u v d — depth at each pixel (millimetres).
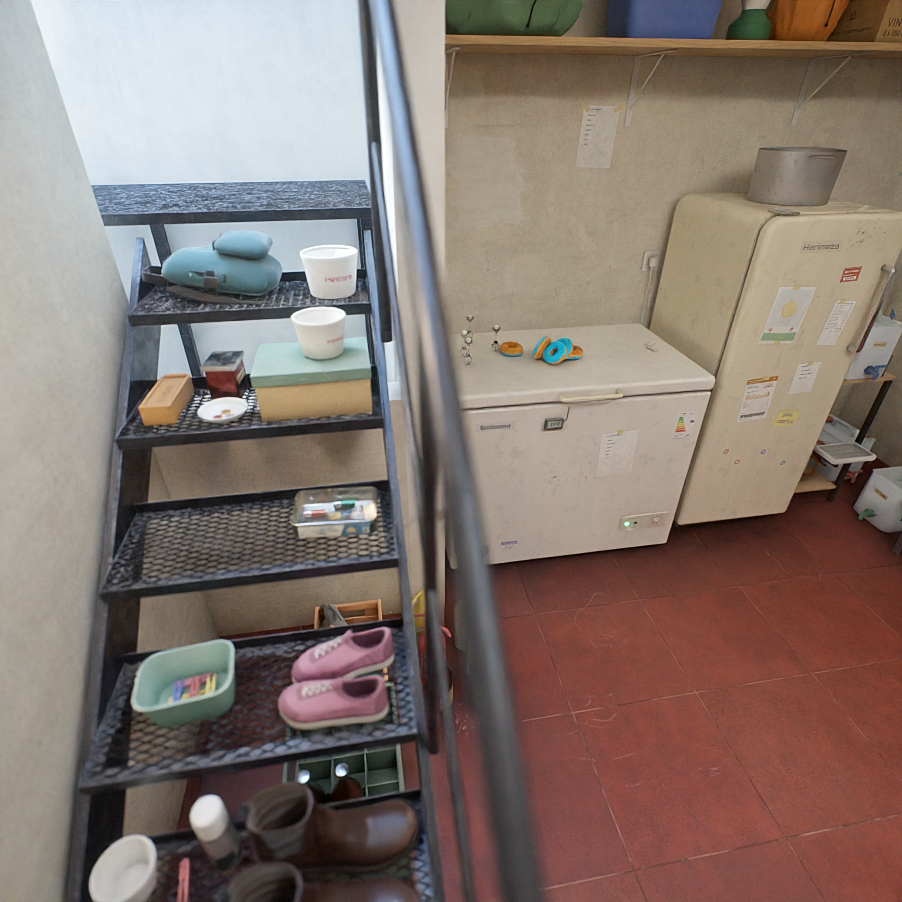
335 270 1331
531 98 2004
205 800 900
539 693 1855
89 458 1143
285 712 984
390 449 1252
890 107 2234
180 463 1526
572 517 2252
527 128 2055
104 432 1219
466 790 1592
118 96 1804
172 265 1277
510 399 1888
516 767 356
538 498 2164
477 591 397
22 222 984
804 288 1908
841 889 1389
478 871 1423
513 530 2236
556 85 1995
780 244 1803
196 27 1742
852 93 2180
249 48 1792
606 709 1806
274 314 1331
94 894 875
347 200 1585
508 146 2078
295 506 1198
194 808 890
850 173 2357
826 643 2027
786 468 2380
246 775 1628
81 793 942
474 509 424
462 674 1918
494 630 389
